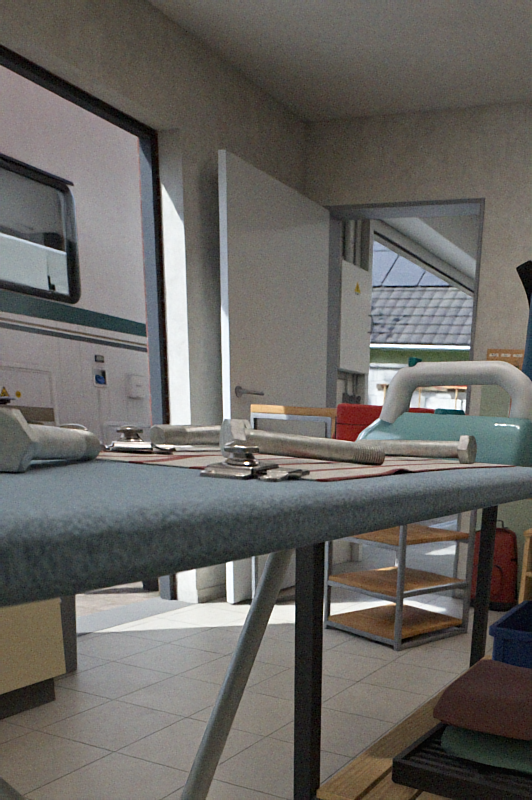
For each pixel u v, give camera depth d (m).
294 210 3.661
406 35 2.979
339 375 4.651
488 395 3.899
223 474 0.415
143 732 2.188
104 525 0.254
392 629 3.256
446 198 3.729
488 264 3.733
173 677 2.664
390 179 3.810
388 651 3.151
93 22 2.659
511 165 3.577
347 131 3.831
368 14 2.847
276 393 3.779
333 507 0.395
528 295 1.179
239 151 3.471
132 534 0.264
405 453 0.838
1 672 2.115
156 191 3.229
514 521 4.018
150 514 0.274
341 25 2.938
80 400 4.693
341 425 1.255
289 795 1.876
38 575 0.233
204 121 3.236
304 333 3.921
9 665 2.135
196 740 2.158
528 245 3.639
